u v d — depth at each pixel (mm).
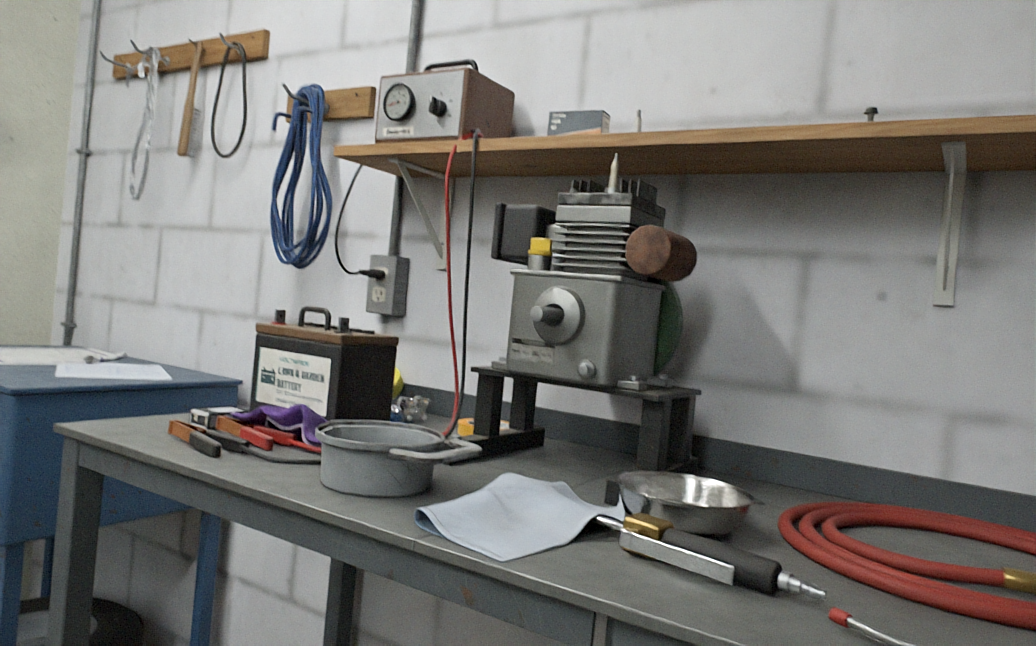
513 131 1385
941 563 720
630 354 986
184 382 1588
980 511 962
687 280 1198
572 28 1328
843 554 727
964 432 990
